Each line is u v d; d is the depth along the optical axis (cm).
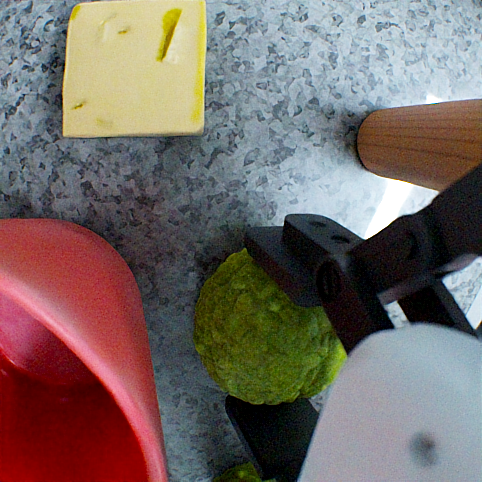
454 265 7.3
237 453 19.5
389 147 13.3
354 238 11.1
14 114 14.7
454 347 5.4
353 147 16.4
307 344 12.0
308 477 7.2
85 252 11.8
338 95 15.9
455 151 9.4
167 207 16.3
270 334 11.9
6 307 15.7
